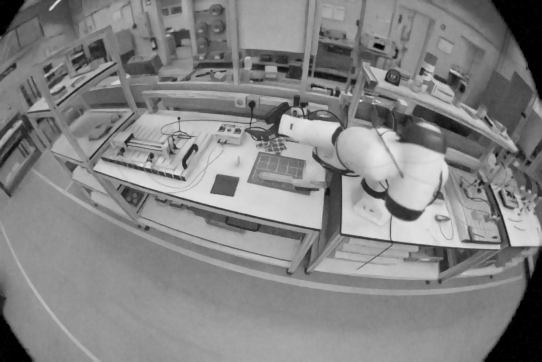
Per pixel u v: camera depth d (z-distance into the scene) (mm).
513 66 1227
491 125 555
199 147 1079
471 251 1105
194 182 944
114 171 997
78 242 1487
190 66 4501
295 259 1133
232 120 1279
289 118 616
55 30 3038
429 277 1115
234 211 847
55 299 1021
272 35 902
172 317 1176
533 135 1147
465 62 4492
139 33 3939
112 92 1409
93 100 1535
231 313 1232
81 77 912
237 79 1132
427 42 2654
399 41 4380
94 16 3509
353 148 408
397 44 4554
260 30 893
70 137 830
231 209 848
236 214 864
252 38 939
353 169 429
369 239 758
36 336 631
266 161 1028
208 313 1223
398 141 341
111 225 1660
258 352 1036
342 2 2731
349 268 1269
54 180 2043
